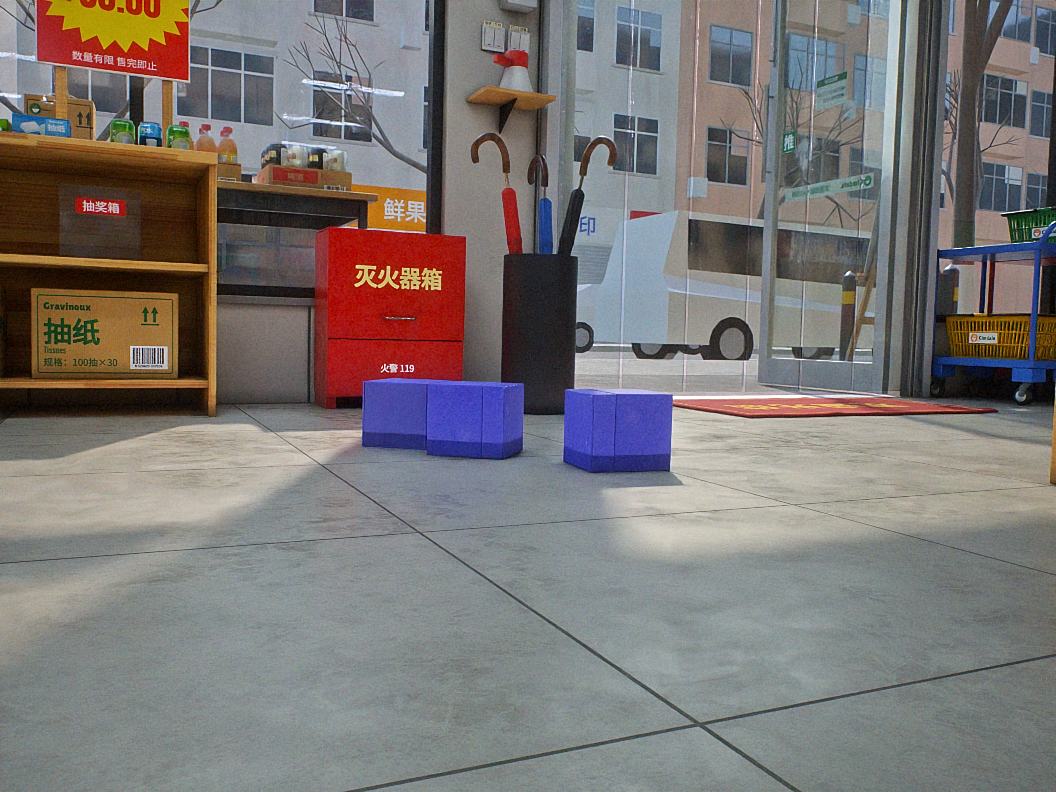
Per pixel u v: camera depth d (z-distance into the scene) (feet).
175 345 8.231
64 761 1.710
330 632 2.472
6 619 2.513
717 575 3.166
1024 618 2.757
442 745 1.815
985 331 13.024
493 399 5.891
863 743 1.872
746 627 2.604
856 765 1.774
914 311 13.744
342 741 1.822
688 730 1.913
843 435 7.959
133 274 8.904
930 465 6.150
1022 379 12.371
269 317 9.727
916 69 13.516
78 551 3.276
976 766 1.782
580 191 9.200
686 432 7.882
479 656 2.318
